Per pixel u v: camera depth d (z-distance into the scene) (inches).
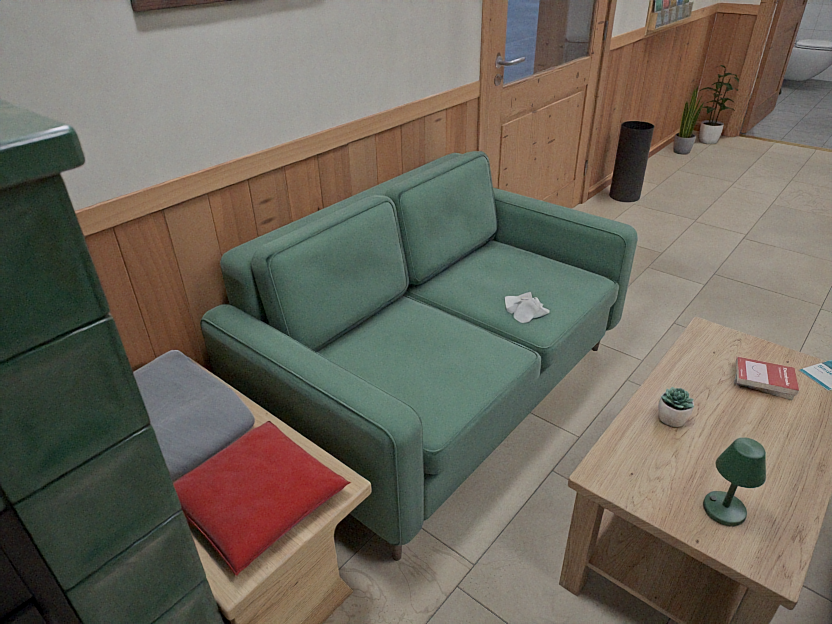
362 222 75.54
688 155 183.68
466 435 64.61
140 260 65.40
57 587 34.08
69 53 53.30
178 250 68.60
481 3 95.51
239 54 66.07
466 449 68.90
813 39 245.72
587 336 89.31
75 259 28.66
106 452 33.72
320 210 80.51
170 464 55.67
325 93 77.30
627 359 99.95
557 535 71.79
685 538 51.00
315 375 61.16
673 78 176.16
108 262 62.69
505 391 69.58
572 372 97.38
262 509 50.09
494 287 86.79
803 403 64.70
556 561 68.90
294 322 70.36
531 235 97.36
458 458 67.98
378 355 74.28
